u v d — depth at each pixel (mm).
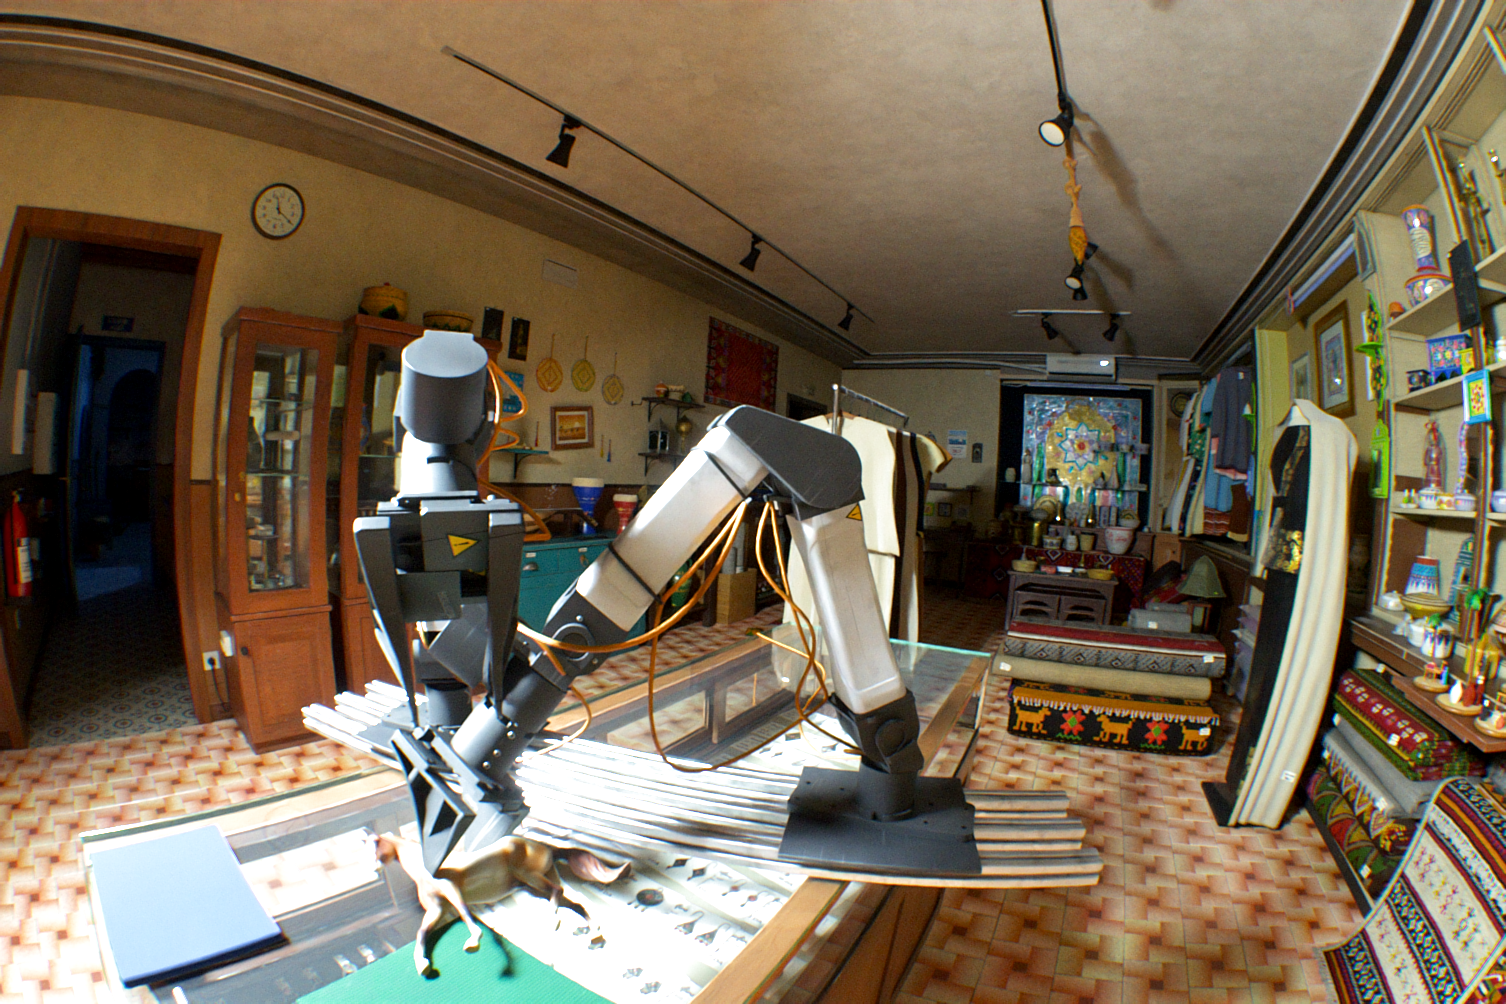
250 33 1168
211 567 1867
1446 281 1065
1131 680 2508
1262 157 1744
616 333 4111
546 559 3174
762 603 5733
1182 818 1751
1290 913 1023
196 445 1779
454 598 350
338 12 1262
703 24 1682
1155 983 962
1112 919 1273
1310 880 1131
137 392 7380
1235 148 1770
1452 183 912
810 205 3271
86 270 2417
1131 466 6195
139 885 231
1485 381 801
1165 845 1599
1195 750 2204
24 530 1136
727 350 5361
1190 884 1342
